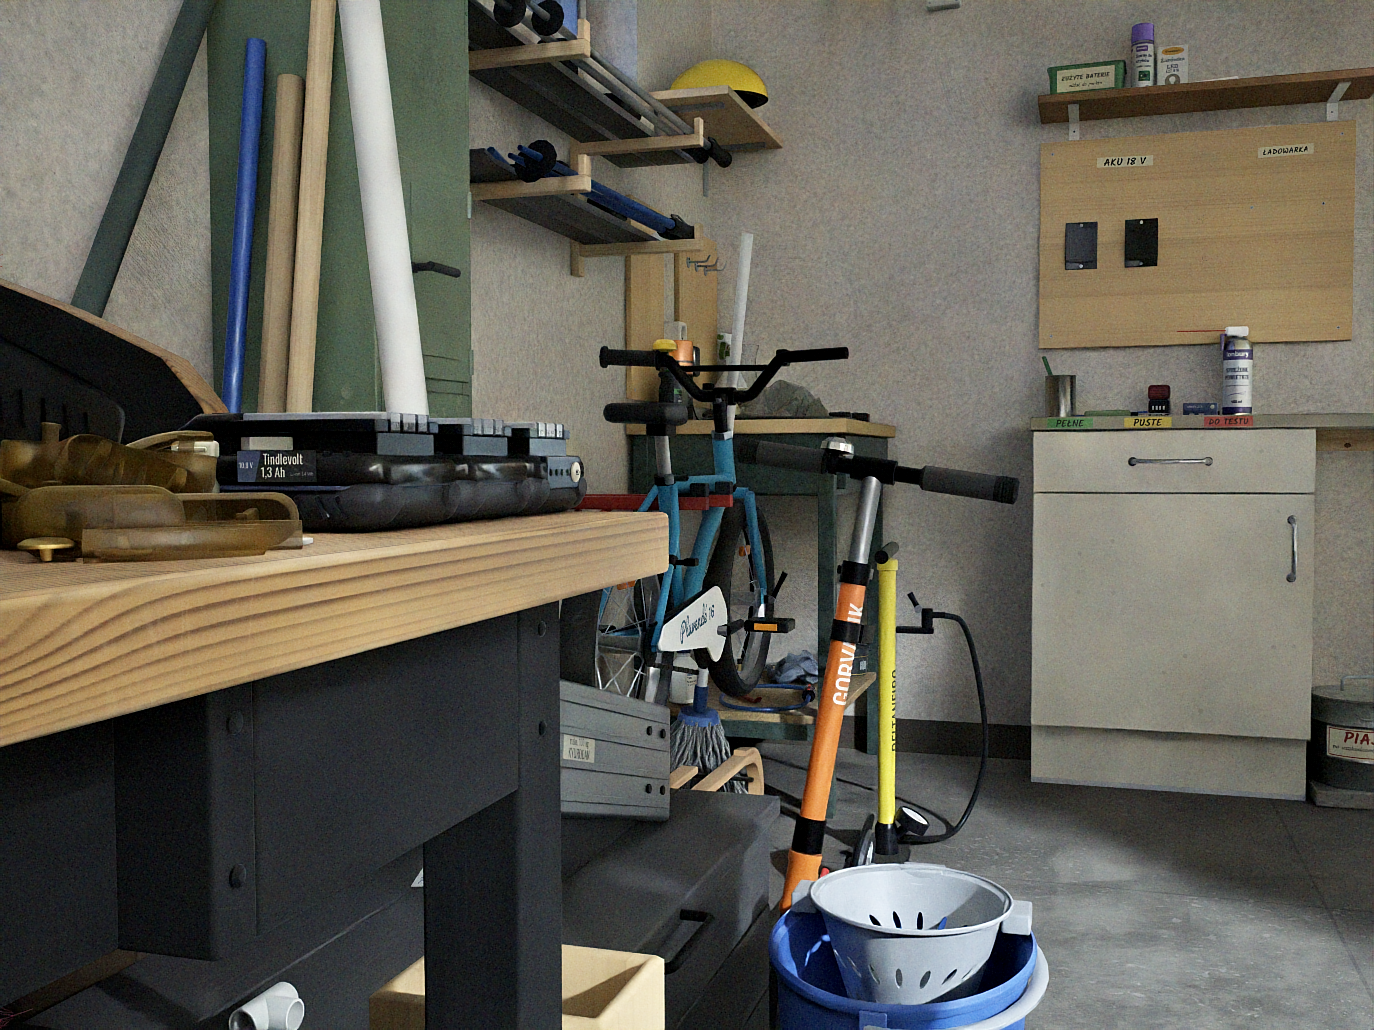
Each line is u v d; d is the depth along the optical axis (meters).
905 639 3.421
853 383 3.432
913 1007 1.205
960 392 3.350
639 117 2.464
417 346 0.767
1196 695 2.939
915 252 3.368
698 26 3.393
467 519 0.506
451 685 0.493
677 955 1.101
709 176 3.503
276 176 1.456
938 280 3.354
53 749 0.343
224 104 1.524
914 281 3.373
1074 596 3.010
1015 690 3.341
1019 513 3.318
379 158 0.773
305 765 0.402
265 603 0.308
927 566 3.395
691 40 3.336
